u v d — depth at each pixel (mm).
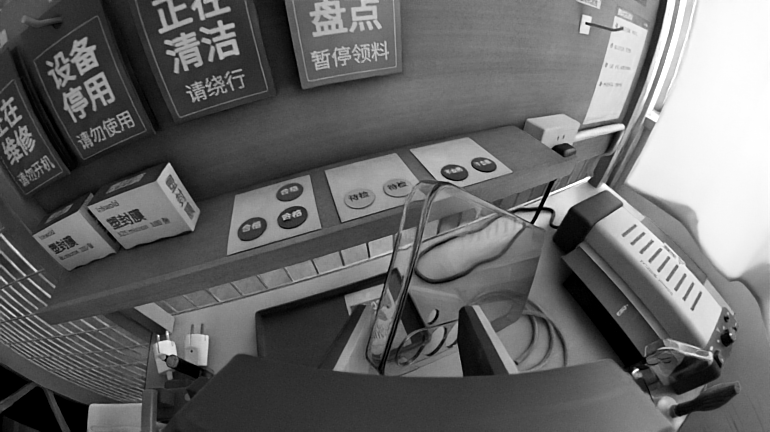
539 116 299
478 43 208
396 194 199
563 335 276
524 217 453
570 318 297
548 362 260
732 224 240
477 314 94
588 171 493
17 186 98
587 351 257
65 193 146
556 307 314
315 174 233
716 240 283
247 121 189
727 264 252
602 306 261
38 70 72
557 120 289
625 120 382
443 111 248
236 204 206
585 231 322
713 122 261
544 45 228
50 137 107
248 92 156
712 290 251
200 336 286
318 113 207
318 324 328
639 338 214
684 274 219
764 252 170
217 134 185
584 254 324
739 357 223
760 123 150
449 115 253
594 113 337
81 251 148
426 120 248
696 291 195
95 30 85
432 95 232
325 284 379
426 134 260
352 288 366
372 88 209
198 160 192
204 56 130
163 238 178
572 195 490
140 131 139
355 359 75
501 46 217
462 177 210
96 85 105
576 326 287
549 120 289
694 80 270
